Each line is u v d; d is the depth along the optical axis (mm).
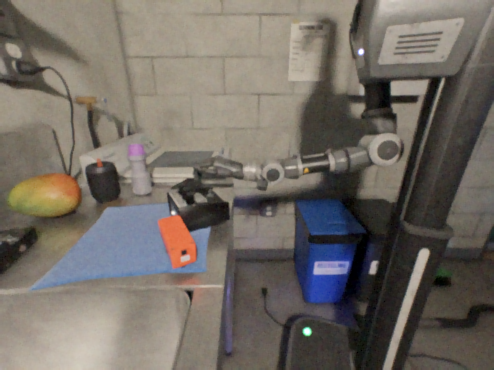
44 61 765
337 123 1418
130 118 1334
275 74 1314
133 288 403
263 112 1390
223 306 375
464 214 1662
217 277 427
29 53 716
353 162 655
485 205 1637
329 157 674
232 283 1328
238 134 1437
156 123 1406
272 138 1448
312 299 1403
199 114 1390
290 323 1295
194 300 379
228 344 1099
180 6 1190
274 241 1730
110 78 1132
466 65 428
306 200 1540
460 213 1659
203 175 907
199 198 582
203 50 1265
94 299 409
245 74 1312
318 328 1017
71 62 880
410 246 560
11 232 504
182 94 1347
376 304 696
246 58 1282
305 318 1062
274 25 1225
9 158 632
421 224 545
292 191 1582
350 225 1254
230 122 1410
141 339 444
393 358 689
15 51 634
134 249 500
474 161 1517
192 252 426
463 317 1349
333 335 989
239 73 1310
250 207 1623
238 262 1758
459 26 370
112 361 463
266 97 1359
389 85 621
